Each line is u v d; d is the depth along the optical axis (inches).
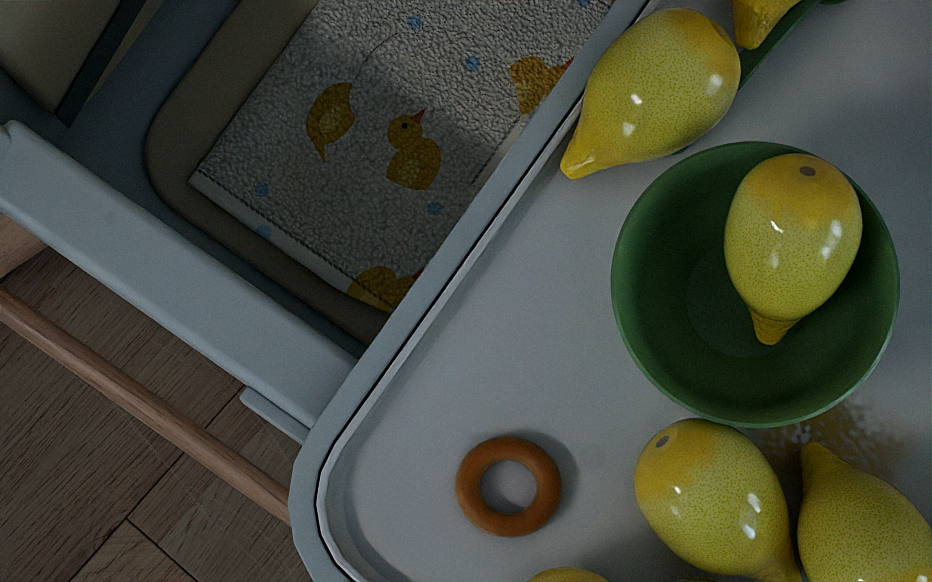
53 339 69.68
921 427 48.30
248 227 56.00
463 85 56.18
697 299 48.41
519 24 56.25
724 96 47.22
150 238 49.47
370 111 56.12
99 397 78.13
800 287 45.85
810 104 49.22
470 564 47.99
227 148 55.80
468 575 47.96
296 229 55.61
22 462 77.86
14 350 78.36
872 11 49.48
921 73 49.29
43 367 78.28
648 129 47.19
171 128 56.35
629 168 49.06
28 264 78.74
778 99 49.24
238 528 77.52
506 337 48.61
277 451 77.85
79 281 78.65
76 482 77.76
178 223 56.50
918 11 49.47
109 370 69.60
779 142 49.11
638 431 48.33
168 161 56.25
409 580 47.95
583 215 48.94
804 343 48.10
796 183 45.42
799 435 48.30
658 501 45.93
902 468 48.19
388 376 47.96
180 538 77.49
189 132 56.30
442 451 48.30
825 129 49.15
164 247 49.44
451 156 55.95
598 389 48.45
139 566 77.39
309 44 56.11
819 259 45.49
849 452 48.21
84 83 54.60
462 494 47.76
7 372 78.26
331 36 56.11
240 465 69.17
